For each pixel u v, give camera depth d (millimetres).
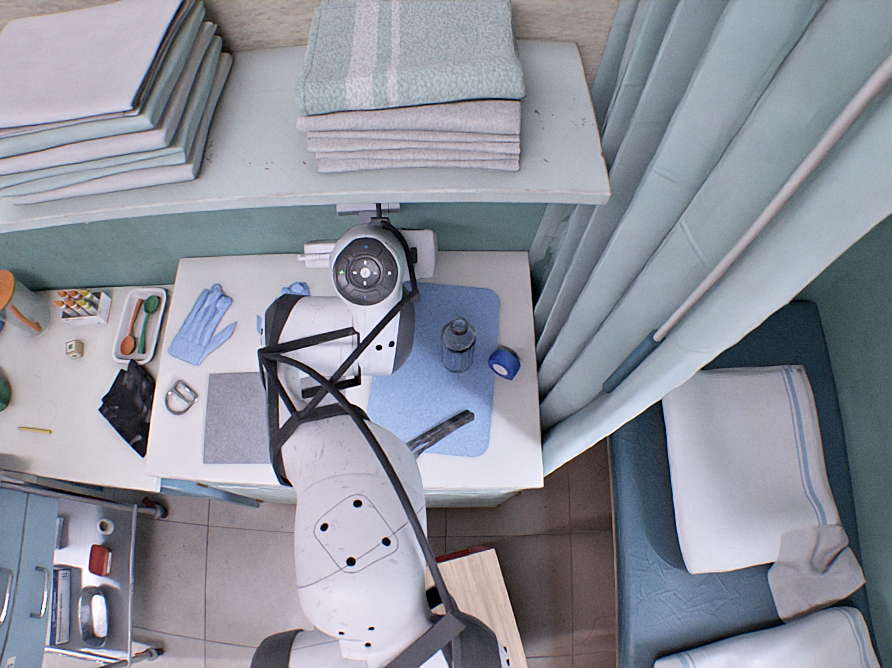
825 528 919
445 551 1634
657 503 1014
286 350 552
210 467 899
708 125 379
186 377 962
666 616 927
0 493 888
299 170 508
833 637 806
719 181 365
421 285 1026
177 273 1047
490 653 365
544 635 1524
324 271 1043
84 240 976
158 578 1577
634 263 584
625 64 505
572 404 870
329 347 599
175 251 1041
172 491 1523
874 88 179
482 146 475
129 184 489
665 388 482
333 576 344
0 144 407
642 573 962
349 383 632
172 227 957
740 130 324
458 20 463
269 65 572
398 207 742
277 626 1533
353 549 356
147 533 1635
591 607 1554
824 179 206
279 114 539
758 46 297
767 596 929
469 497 1203
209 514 1668
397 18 464
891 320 938
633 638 914
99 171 471
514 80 418
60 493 1082
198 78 496
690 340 378
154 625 1513
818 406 1079
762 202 326
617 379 572
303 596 352
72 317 1079
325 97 418
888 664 877
